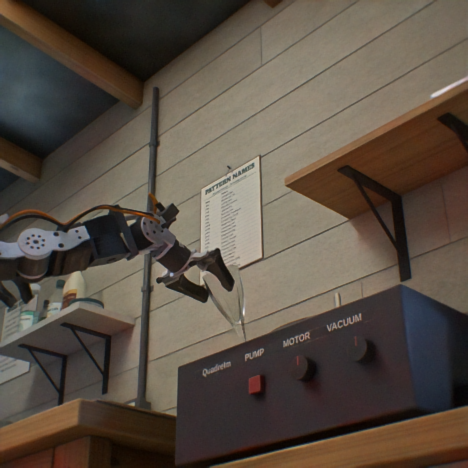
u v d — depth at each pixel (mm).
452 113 1345
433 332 875
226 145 2093
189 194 2148
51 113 2723
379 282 1555
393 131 1391
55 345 2278
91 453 1084
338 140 1775
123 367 2116
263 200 1904
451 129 1379
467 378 890
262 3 2185
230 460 1011
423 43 1676
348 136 1755
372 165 1487
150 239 1451
